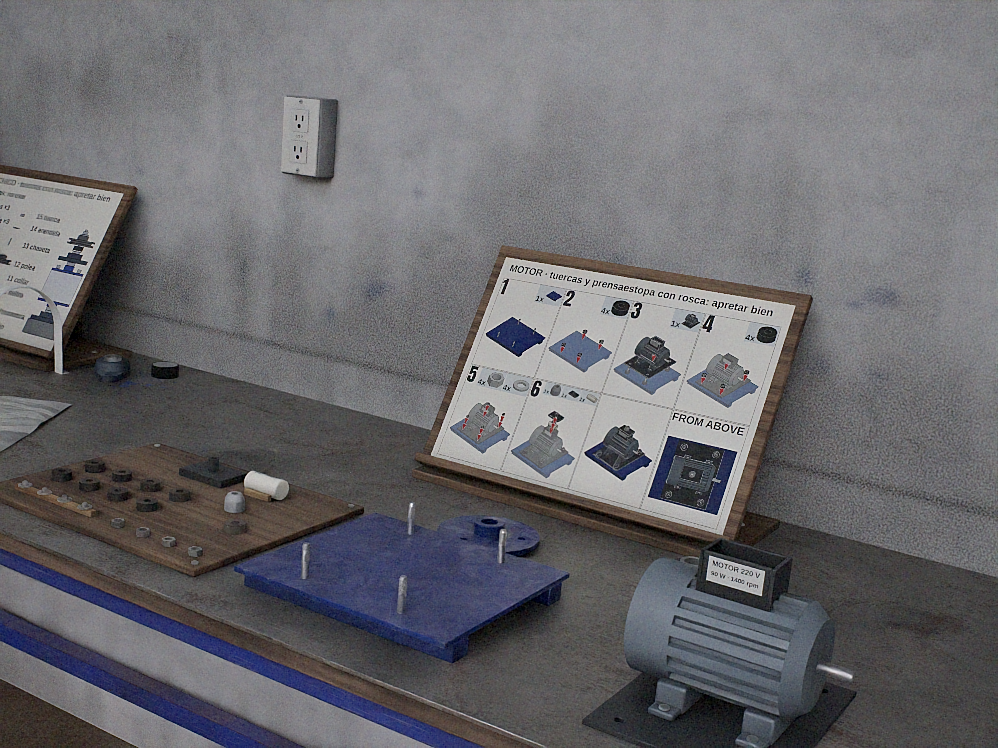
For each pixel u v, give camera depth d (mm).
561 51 1679
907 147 1454
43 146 2280
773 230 1556
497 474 1586
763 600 1028
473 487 1601
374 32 1841
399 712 1091
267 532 1387
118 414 1829
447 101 1790
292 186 1970
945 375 1469
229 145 2030
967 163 1420
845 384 1536
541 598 1277
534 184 1732
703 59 1573
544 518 1539
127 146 2160
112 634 2380
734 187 1575
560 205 1715
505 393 1642
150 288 2181
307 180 1952
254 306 2053
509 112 1737
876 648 1240
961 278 1443
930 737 1067
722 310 1549
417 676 1099
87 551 1312
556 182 1713
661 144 1621
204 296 2112
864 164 1483
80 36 2183
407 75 1820
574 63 1671
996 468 1453
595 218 1689
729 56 1554
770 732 1016
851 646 1240
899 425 1507
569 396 1598
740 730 1041
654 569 1083
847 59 1476
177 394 1969
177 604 1228
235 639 1190
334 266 1948
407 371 1901
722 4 1549
